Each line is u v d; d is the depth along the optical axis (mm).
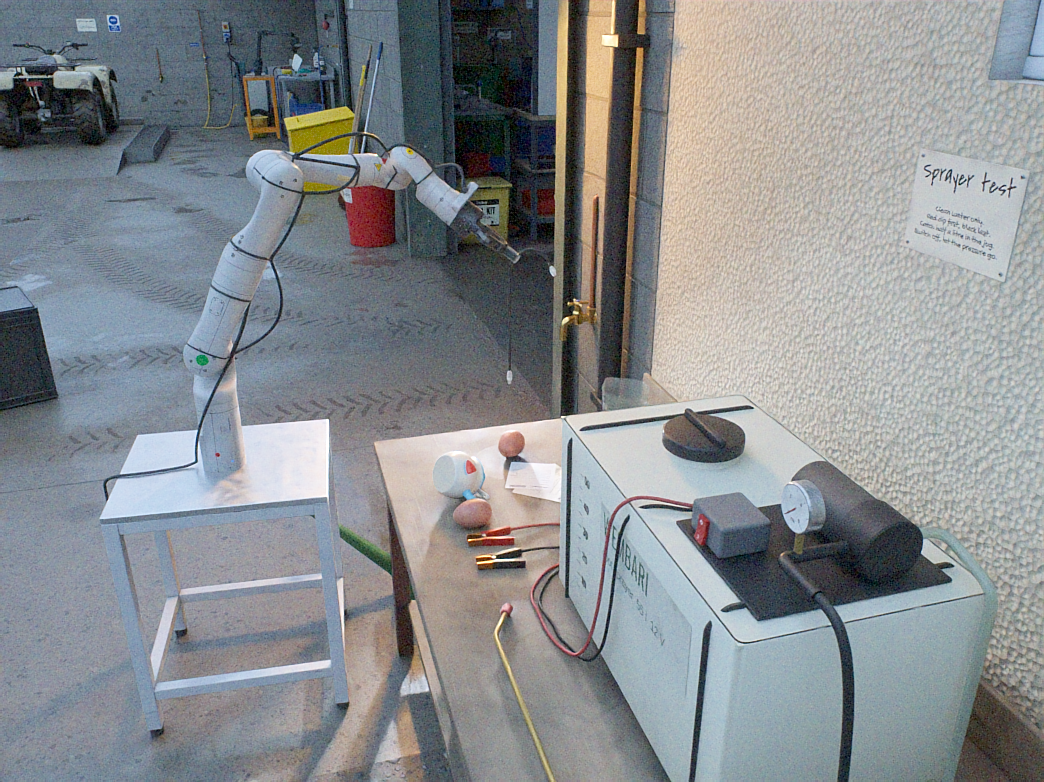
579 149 2732
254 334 4632
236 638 2394
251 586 2388
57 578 2644
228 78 12711
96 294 5273
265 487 1943
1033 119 1119
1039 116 1110
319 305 5089
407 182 1999
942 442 1343
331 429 3587
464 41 9092
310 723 2110
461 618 1507
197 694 2050
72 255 6104
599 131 2552
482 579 1610
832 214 1542
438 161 5861
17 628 2430
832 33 1486
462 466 1816
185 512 1856
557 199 2832
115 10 11988
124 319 4850
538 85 6079
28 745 2044
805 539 1104
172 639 2389
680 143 2073
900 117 1351
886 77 1371
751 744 996
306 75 10319
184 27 12301
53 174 8937
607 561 1302
